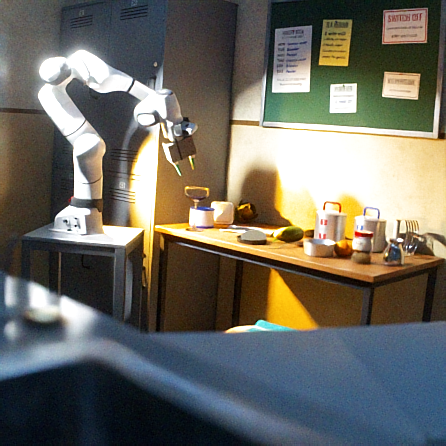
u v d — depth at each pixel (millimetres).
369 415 865
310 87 2671
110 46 2931
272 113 2825
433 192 2321
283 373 955
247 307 3017
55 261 2633
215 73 2910
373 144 2492
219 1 2855
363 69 2482
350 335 1108
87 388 643
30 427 609
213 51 2878
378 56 2429
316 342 1067
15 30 3065
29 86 3185
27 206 3291
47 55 3232
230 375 637
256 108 2910
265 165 2892
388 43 2391
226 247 2316
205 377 627
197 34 2788
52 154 3359
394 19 2363
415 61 2318
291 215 2803
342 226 2411
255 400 578
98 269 3087
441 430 840
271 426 519
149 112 2294
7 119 3122
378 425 842
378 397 914
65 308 825
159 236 2806
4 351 644
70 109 2332
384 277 1946
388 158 2448
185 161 2855
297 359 1002
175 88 2743
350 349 1056
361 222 2312
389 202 2457
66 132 2356
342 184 2607
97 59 2301
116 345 700
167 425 575
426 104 2300
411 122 2350
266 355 1004
